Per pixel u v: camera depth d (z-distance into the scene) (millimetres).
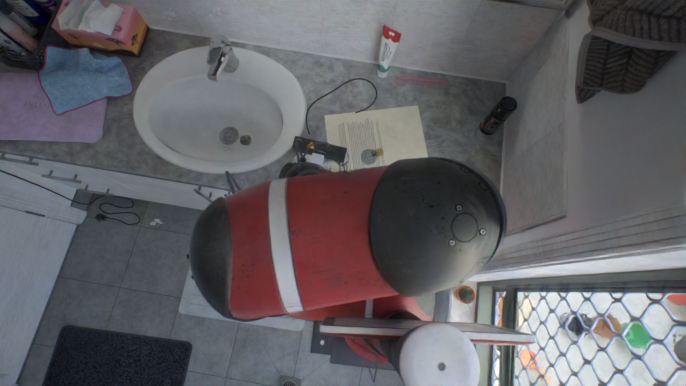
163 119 1152
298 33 1090
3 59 1090
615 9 515
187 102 1193
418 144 1084
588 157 685
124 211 1803
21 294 1535
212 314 1670
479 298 1372
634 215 527
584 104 728
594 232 608
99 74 1102
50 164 1260
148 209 1807
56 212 1621
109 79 1107
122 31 1069
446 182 242
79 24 1047
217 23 1110
